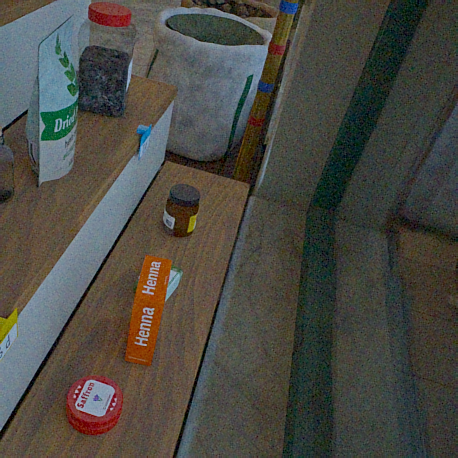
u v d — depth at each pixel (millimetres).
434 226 2168
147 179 1080
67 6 939
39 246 630
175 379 732
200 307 852
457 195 2423
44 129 682
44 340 699
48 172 728
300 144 1124
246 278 991
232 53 1473
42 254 620
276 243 1095
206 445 705
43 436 634
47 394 680
